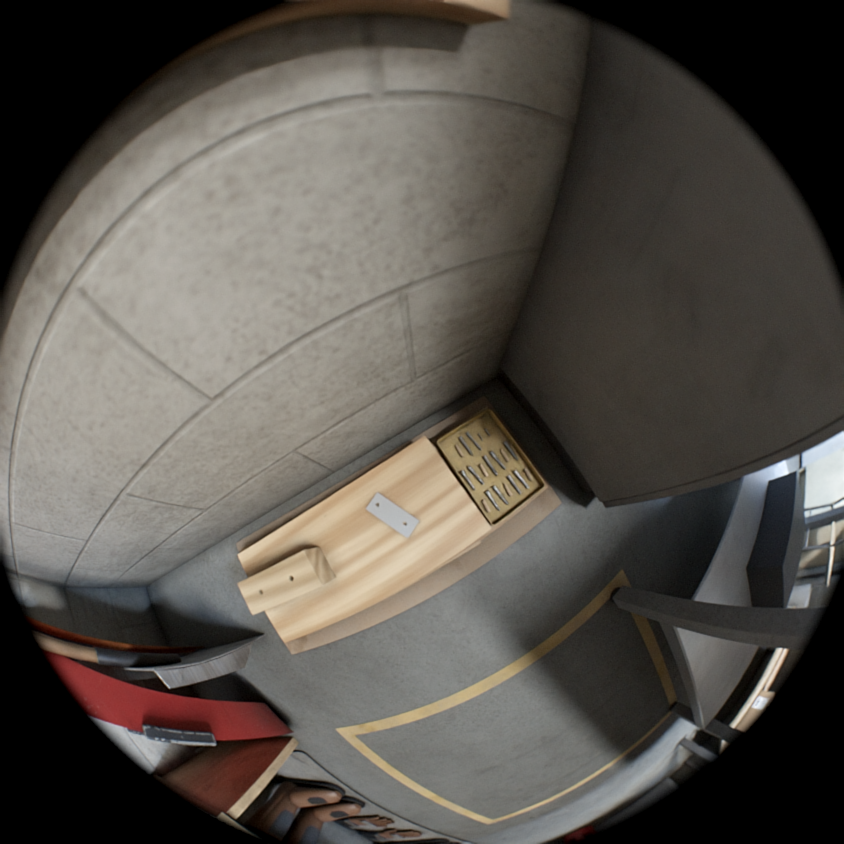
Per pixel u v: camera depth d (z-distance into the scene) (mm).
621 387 304
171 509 280
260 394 254
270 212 112
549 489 546
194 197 66
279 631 361
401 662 412
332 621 378
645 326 218
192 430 216
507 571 489
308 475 513
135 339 102
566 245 253
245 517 492
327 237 157
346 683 383
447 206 181
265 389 253
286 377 260
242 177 77
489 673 390
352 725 320
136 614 294
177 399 174
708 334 139
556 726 279
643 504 513
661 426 257
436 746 287
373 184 133
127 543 231
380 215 162
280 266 154
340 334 259
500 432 563
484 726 314
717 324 122
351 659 413
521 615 445
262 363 222
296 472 468
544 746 244
